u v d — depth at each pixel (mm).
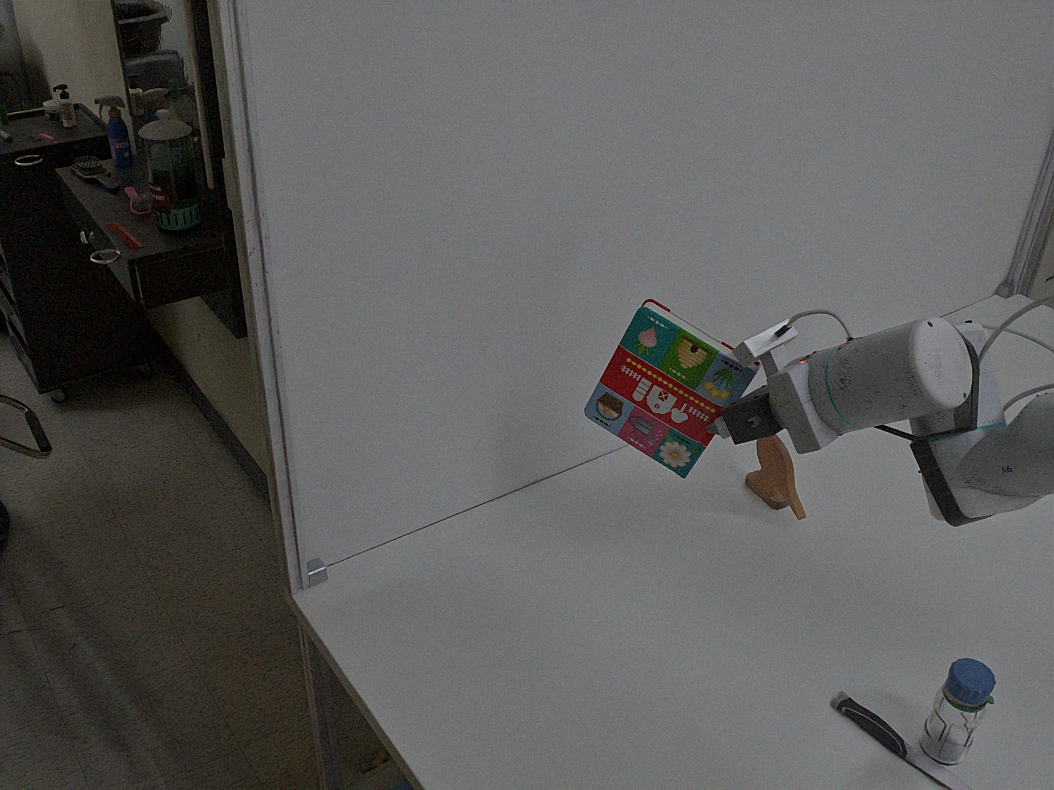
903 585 1484
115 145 2655
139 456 2948
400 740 1214
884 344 1006
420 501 1525
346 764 2069
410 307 1337
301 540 1379
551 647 1355
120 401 3193
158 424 3092
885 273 2012
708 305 1716
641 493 1652
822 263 1861
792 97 1590
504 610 1411
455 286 1365
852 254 1907
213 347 2803
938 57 1773
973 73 1864
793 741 1234
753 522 1598
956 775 1196
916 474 1725
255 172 1083
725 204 1617
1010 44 1893
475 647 1350
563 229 1433
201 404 3127
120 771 2025
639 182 1478
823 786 1178
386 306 1312
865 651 1367
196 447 2998
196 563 2568
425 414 1446
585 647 1357
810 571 1504
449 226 1311
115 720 2134
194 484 2846
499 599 1430
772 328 1159
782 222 1729
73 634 2339
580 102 1341
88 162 2668
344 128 1154
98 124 2954
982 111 1945
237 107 1036
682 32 1388
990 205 2141
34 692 2186
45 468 2878
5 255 2823
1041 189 2222
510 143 1305
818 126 1663
